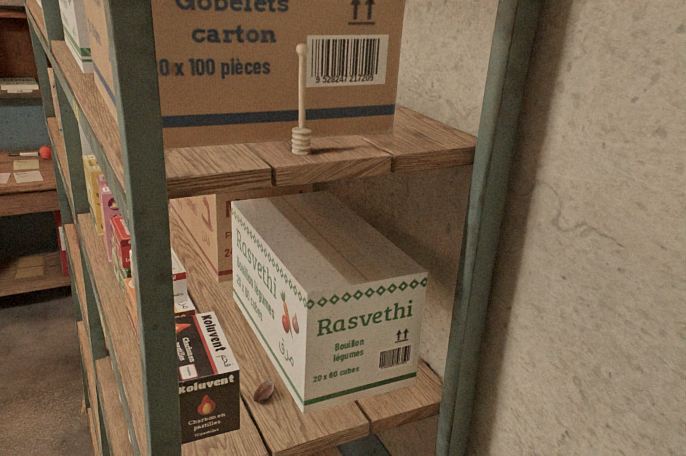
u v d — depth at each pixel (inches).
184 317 33.70
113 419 53.31
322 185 47.84
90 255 47.60
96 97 33.08
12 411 107.23
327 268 31.91
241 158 24.99
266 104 26.58
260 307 36.92
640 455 24.68
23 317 132.61
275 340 35.04
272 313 34.90
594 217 24.76
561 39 25.09
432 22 32.44
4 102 130.55
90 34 34.00
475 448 34.36
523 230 28.39
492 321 31.34
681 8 20.77
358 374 32.86
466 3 29.88
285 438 30.78
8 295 140.34
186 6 23.88
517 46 25.41
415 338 33.60
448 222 33.49
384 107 28.94
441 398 33.54
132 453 49.96
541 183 27.00
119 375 36.13
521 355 29.78
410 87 35.03
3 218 138.89
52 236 144.59
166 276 22.66
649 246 22.82
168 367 24.18
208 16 24.32
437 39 32.24
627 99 22.81
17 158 129.76
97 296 43.89
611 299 24.63
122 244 39.48
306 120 27.61
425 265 36.15
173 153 25.14
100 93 33.96
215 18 24.45
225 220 42.72
